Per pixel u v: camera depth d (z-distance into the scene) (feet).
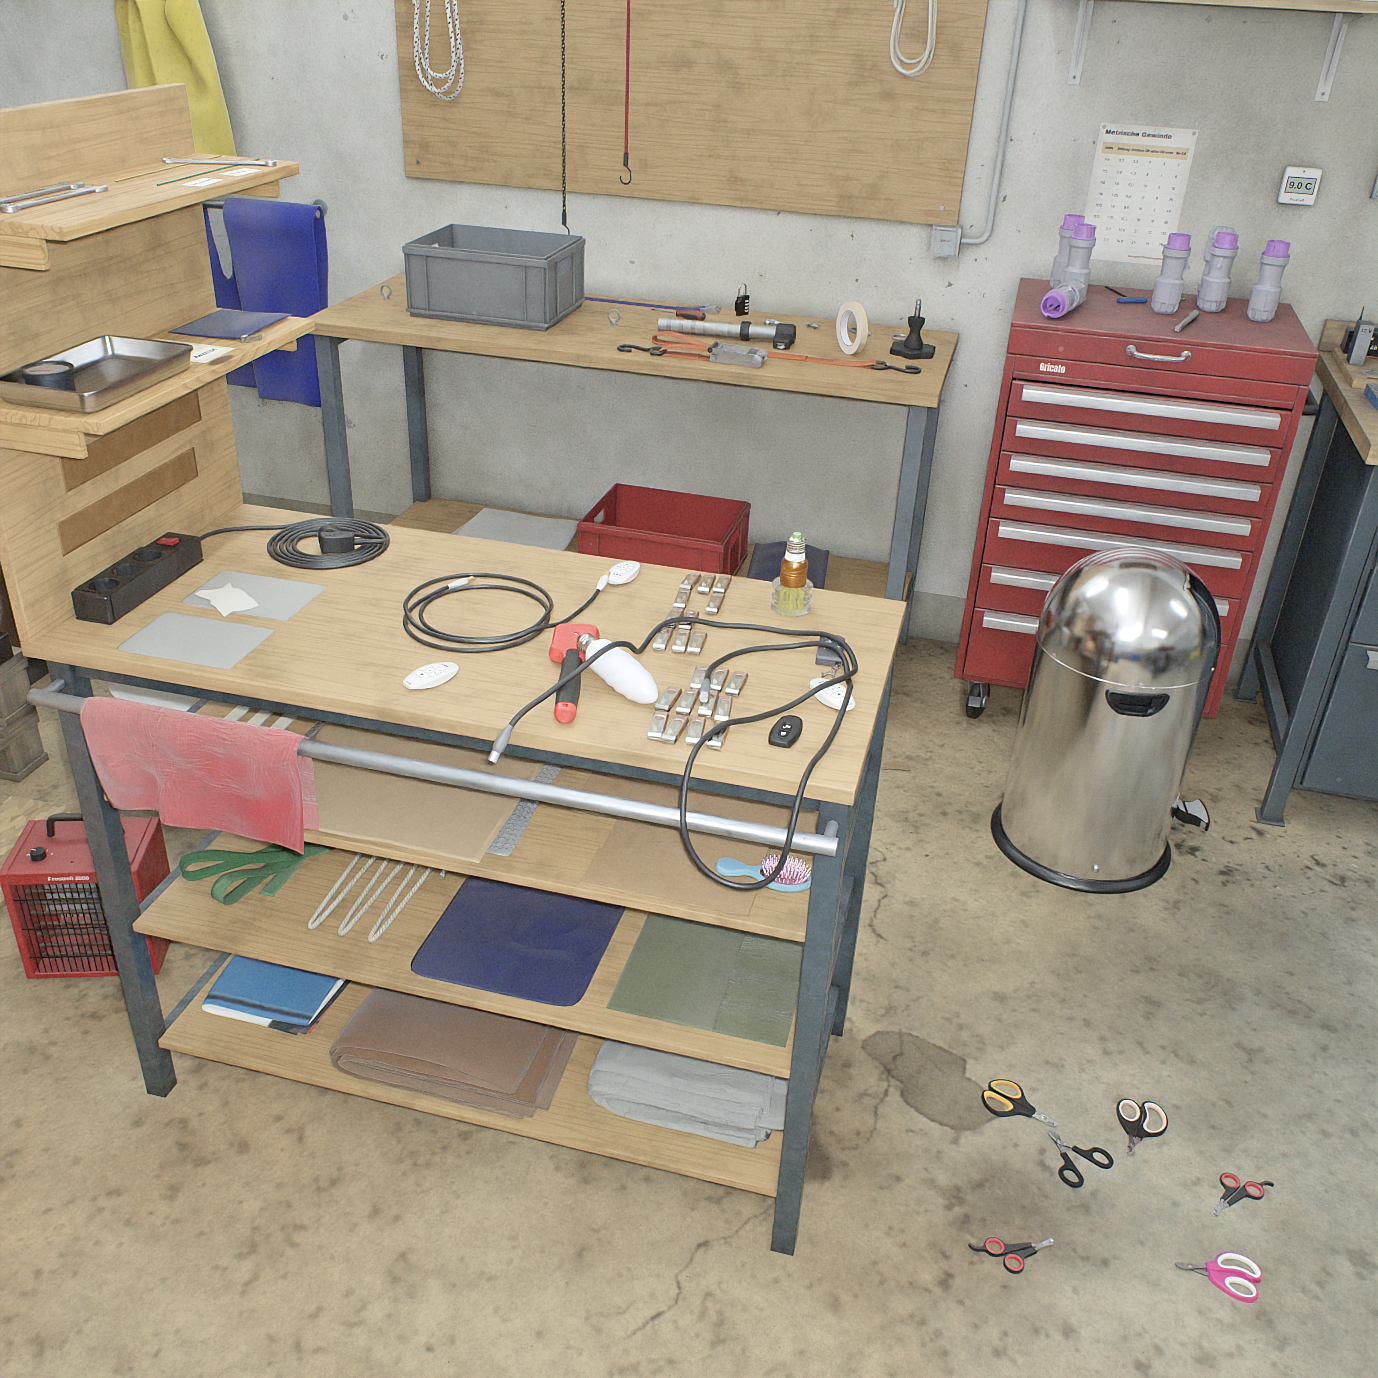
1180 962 8.350
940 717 10.857
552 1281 6.210
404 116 10.949
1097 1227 6.597
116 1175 6.626
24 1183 6.563
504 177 10.980
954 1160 6.923
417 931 6.537
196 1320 5.966
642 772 5.246
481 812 6.079
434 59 10.665
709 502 11.478
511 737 5.255
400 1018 6.811
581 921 6.645
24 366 5.213
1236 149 9.565
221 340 6.073
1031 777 8.899
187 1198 6.526
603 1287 6.194
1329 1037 7.825
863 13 9.718
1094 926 8.622
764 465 11.664
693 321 10.235
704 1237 6.453
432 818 6.020
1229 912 8.805
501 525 11.934
